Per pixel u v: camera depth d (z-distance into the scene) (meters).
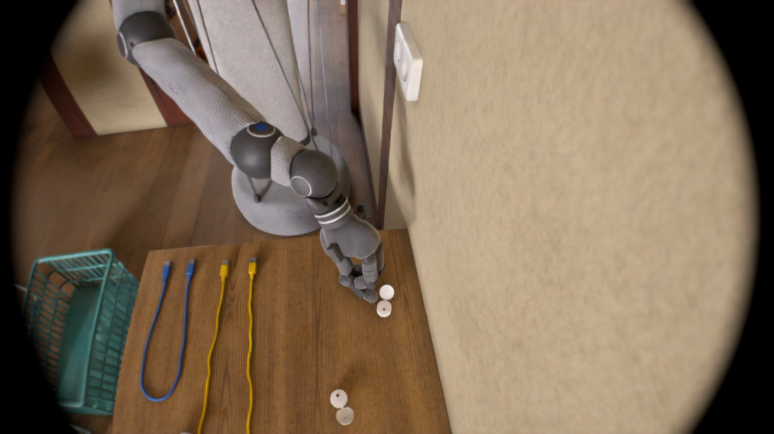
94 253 1.086
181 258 0.694
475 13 0.314
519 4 0.237
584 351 0.202
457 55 0.374
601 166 0.178
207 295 0.648
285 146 0.479
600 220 0.182
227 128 0.480
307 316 0.636
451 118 0.415
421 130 0.568
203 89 0.505
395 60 0.644
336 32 2.672
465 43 0.347
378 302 0.660
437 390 0.567
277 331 0.615
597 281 0.188
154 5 0.592
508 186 0.288
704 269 0.120
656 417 0.142
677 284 0.134
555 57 0.206
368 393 0.560
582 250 0.200
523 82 0.247
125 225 1.452
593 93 0.177
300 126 1.470
